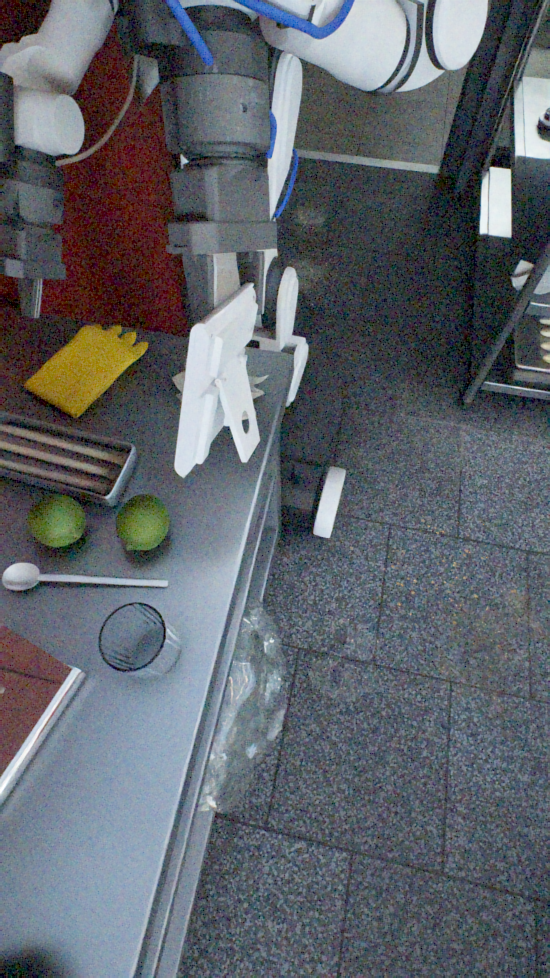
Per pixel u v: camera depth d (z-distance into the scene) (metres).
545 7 1.567
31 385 0.716
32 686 0.515
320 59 0.443
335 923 1.024
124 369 0.731
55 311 0.931
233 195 0.403
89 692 0.538
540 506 1.468
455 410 1.632
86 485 0.641
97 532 0.625
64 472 0.662
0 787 0.474
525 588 1.352
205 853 1.002
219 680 0.838
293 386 1.290
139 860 0.469
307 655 1.271
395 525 1.440
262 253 0.468
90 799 0.492
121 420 0.705
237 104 0.366
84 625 0.571
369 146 2.351
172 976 0.898
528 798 1.125
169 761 0.507
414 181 2.221
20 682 0.517
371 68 0.465
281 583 1.360
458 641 1.287
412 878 1.058
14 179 0.637
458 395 1.660
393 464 1.536
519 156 1.523
